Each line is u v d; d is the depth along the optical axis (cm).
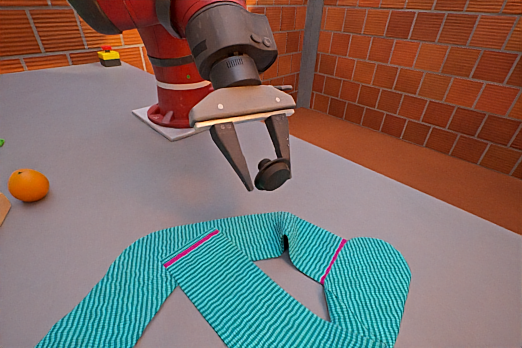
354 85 260.4
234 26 28.6
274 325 26.3
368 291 29.6
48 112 71.7
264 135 62.7
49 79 98.2
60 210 39.9
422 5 198.9
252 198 43.2
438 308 28.4
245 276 30.8
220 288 29.5
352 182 47.5
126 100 80.9
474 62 189.6
